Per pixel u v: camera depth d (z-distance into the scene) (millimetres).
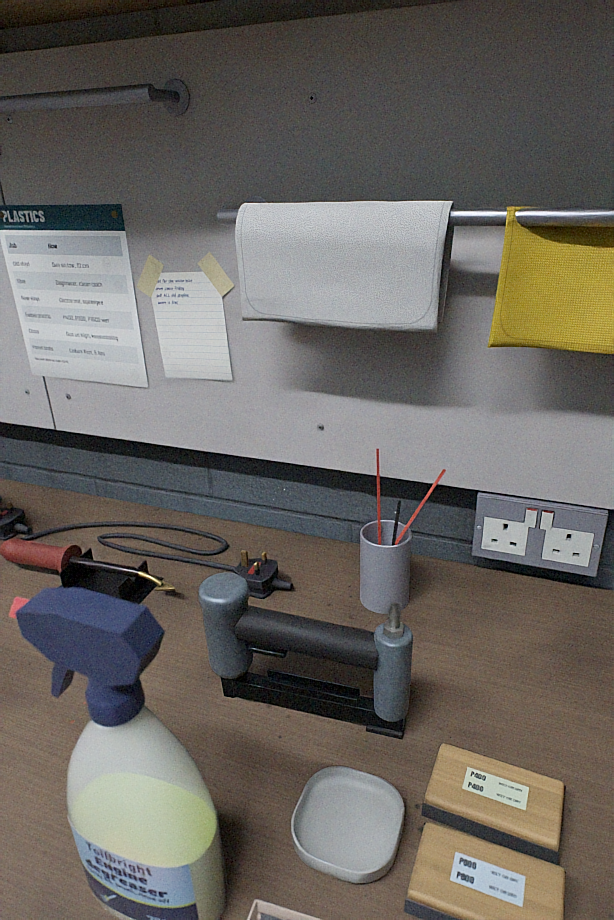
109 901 453
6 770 581
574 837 506
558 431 709
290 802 542
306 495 917
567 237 581
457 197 646
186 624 754
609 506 724
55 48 735
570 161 597
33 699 656
